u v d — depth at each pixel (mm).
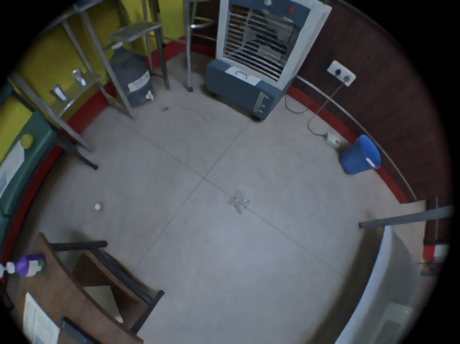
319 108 1005
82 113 812
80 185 811
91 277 561
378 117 679
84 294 303
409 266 586
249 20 482
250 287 751
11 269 174
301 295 748
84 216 770
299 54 485
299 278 773
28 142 362
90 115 887
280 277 771
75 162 843
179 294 720
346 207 898
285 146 963
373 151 792
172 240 786
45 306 261
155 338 636
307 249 816
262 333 681
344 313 713
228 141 938
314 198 893
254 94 777
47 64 368
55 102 539
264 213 850
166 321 673
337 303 734
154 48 910
